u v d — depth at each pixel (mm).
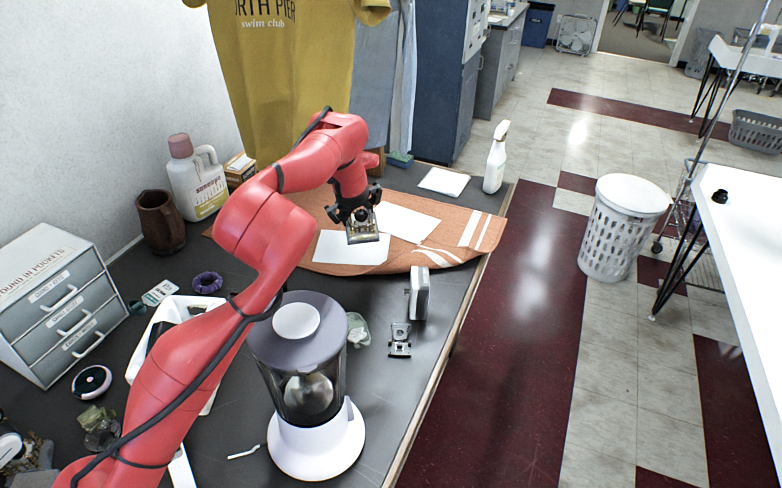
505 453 1796
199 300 1012
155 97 1335
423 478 1718
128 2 1152
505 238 2920
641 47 7028
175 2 1293
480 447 1819
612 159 3822
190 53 1410
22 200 1040
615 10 9635
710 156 3938
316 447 804
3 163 975
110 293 1094
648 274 2653
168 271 1294
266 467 853
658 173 3650
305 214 526
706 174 1856
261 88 1056
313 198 1592
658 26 8489
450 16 2855
